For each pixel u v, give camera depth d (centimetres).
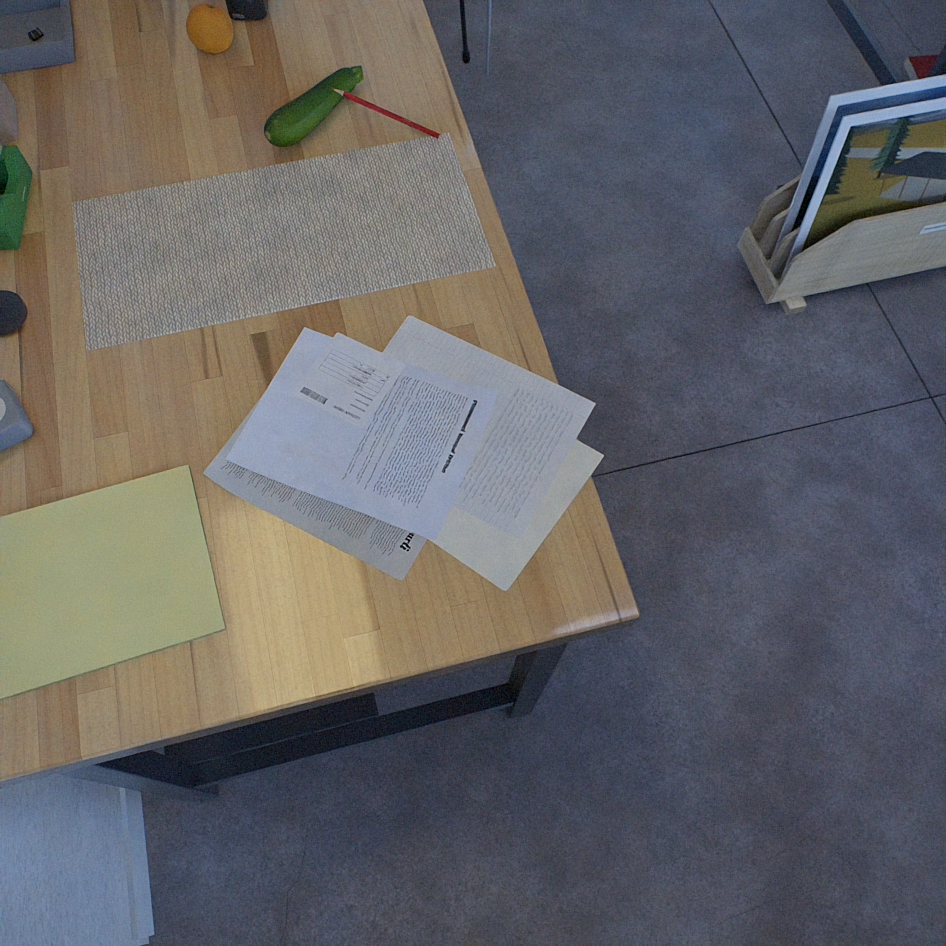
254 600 94.3
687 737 176.5
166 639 91.7
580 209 235.3
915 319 221.9
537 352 108.7
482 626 93.6
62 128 123.3
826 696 180.5
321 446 102.3
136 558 95.4
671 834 168.6
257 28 132.8
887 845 168.5
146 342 108.2
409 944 159.7
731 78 258.0
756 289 225.0
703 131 248.6
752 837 168.6
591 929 161.3
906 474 202.9
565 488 100.7
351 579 95.6
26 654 90.7
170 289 111.3
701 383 212.5
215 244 114.5
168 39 131.4
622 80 256.8
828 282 217.5
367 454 101.8
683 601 188.7
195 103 125.8
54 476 100.2
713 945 160.6
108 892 146.0
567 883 164.5
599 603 94.9
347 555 96.7
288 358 107.1
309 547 97.1
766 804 171.3
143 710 89.1
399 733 157.4
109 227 115.4
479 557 96.9
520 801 170.6
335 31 132.9
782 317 221.4
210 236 115.1
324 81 122.9
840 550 194.5
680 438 205.9
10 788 120.7
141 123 124.0
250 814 168.7
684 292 224.1
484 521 98.6
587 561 97.0
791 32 267.1
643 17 268.7
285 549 96.9
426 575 95.9
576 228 232.5
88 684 90.1
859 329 220.2
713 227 233.5
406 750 174.3
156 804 169.1
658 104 252.8
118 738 87.9
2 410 99.4
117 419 103.5
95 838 145.8
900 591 190.6
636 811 170.2
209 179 119.3
